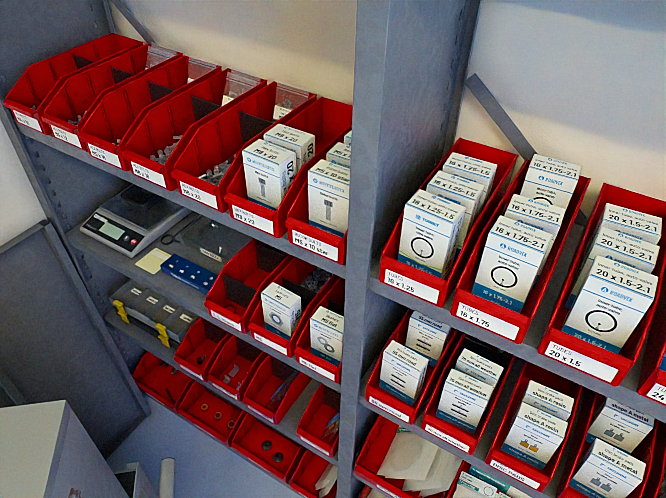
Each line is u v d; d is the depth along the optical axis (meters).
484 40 0.843
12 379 1.393
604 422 0.916
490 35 0.833
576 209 0.772
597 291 0.639
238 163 0.892
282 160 0.814
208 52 1.184
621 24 0.729
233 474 1.733
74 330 1.521
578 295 0.668
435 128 0.877
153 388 1.840
